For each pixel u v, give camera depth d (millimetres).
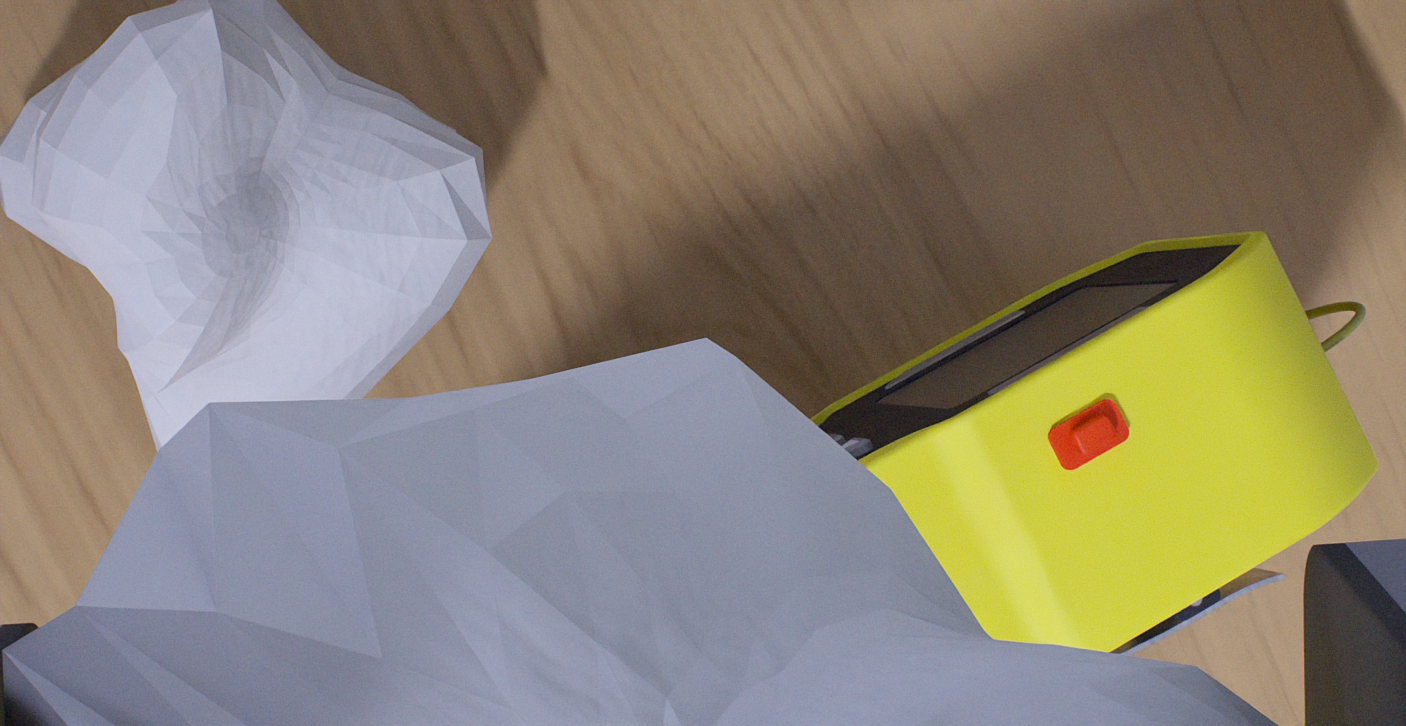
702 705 166
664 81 452
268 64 397
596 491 173
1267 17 470
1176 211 468
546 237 449
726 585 172
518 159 448
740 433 182
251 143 396
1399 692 159
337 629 162
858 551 179
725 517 176
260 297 405
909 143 459
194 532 166
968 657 169
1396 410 475
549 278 449
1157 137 467
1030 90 463
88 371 436
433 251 413
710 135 453
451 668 162
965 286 461
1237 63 469
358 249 409
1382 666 163
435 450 170
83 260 392
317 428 169
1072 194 464
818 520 179
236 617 161
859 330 458
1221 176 469
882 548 180
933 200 460
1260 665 471
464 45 446
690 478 177
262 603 162
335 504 166
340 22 443
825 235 457
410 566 165
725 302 454
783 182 456
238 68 388
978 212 461
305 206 405
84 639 162
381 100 414
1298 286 471
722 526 175
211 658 161
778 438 183
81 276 436
